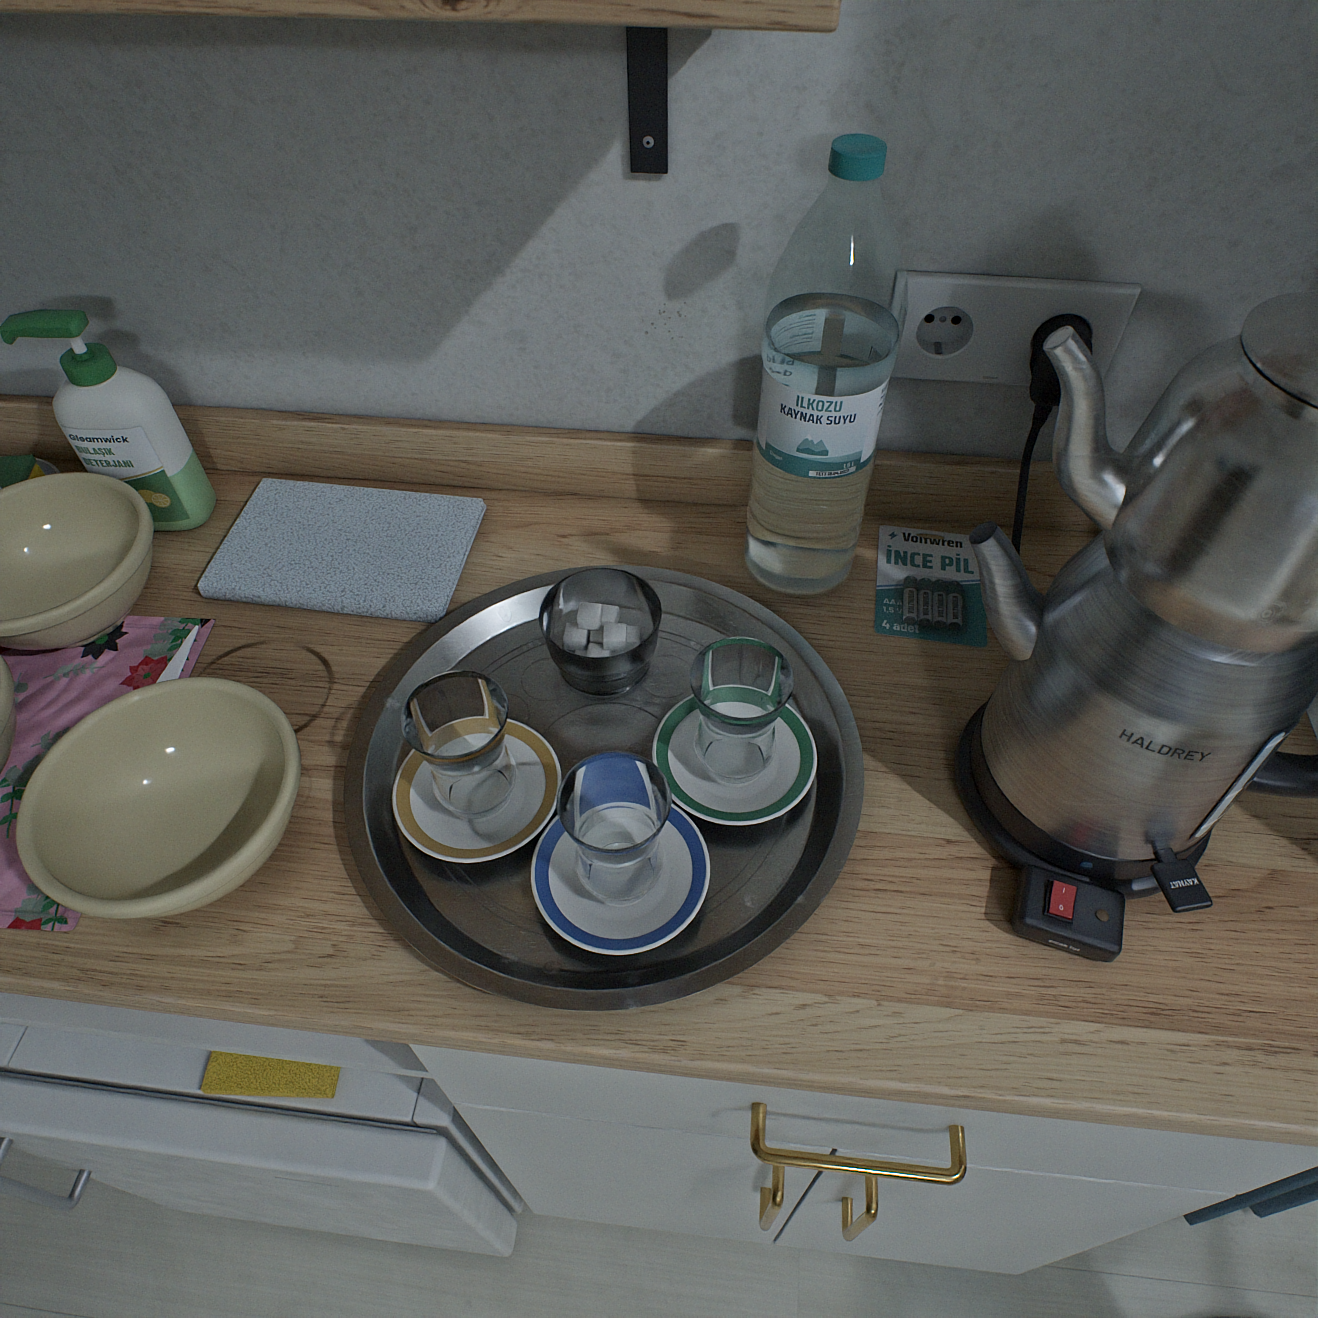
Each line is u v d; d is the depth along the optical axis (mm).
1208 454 376
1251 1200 1054
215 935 566
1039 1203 765
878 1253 1084
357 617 725
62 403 689
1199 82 530
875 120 567
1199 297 629
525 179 619
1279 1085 508
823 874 569
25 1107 820
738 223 626
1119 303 630
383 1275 1176
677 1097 624
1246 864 590
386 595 717
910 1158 693
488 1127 771
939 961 553
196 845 592
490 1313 1151
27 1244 1197
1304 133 544
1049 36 522
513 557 764
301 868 593
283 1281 1173
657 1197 947
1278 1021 529
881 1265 1180
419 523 767
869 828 608
